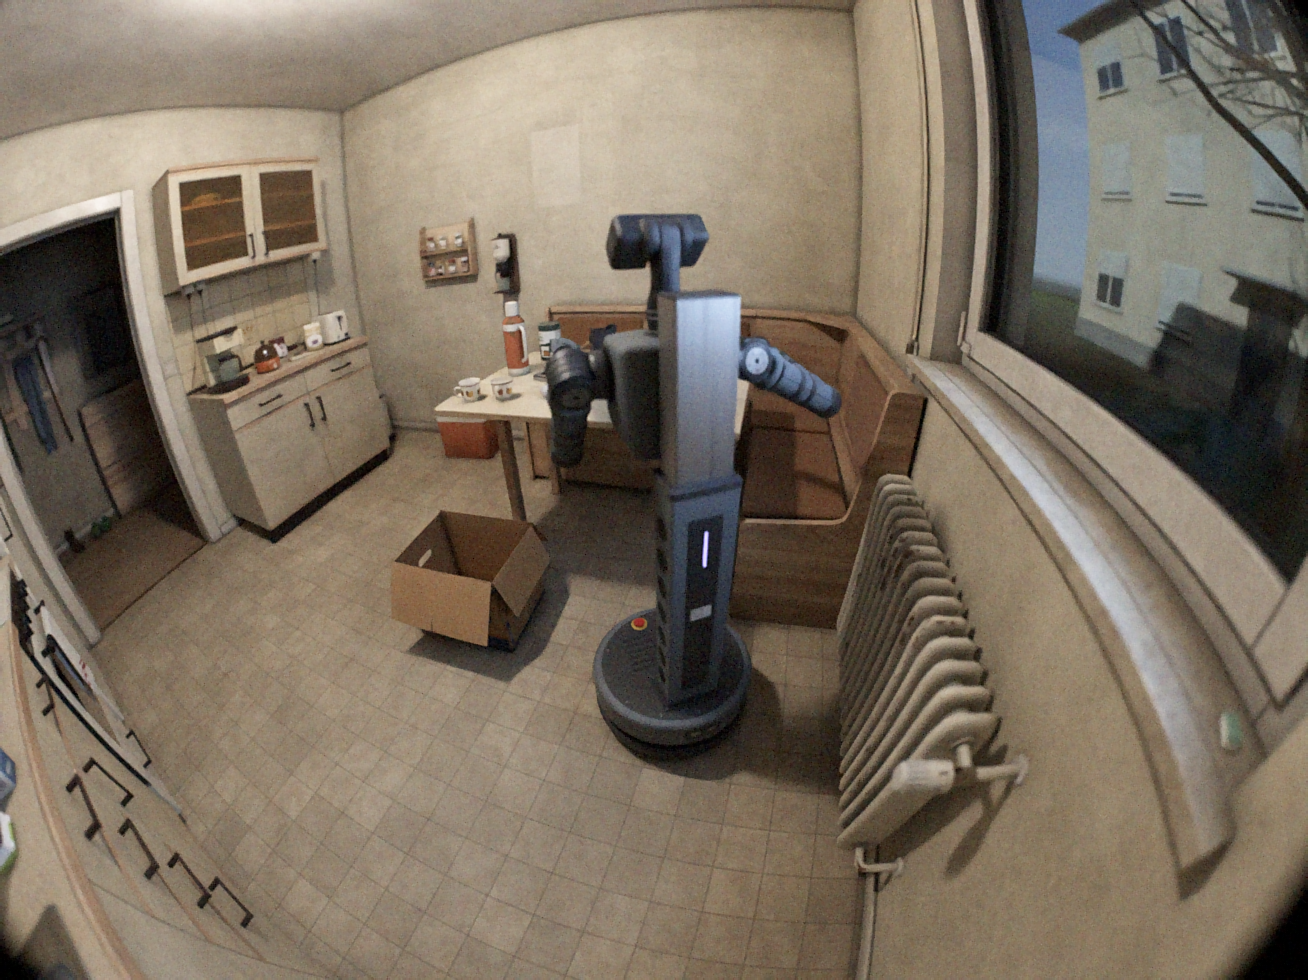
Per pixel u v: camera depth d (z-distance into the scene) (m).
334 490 2.450
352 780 0.974
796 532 1.375
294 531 2.119
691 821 0.941
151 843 0.316
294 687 1.239
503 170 2.298
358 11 1.150
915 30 0.784
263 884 0.586
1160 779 0.129
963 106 0.745
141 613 1.370
